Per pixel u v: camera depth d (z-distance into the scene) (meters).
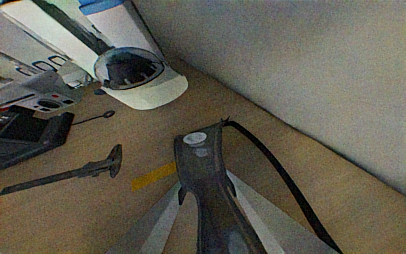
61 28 0.212
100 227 0.119
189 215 0.111
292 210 0.099
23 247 0.121
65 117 0.249
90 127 0.233
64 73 0.408
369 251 0.079
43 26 0.202
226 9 0.125
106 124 0.229
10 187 0.174
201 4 0.151
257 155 0.134
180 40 0.298
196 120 0.188
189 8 0.178
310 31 0.081
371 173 0.112
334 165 0.113
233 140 0.152
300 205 0.098
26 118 0.213
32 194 0.160
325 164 0.115
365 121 0.089
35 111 0.337
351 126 0.099
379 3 0.054
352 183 0.102
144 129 0.198
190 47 0.275
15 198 0.162
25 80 0.246
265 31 0.106
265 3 0.092
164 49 0.547
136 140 0.186
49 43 0.226
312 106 0.117
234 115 0.179
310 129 0.138
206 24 0.169
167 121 0.200
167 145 0.168
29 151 0.195
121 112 0.245
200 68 0.313
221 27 0.149
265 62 0.128
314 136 0.140
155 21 0.370
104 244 0.110
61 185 0.160
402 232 0.081
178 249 0.098
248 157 0.134
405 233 0.081
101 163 0.166
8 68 0.827
